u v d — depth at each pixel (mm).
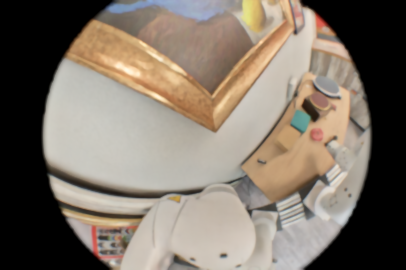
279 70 155
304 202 129
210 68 82
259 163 395
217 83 99
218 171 356
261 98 192
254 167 404
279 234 338
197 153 196
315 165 174
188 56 62
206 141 185
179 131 135
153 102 88
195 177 280
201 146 187
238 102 116
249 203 861
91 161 57
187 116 91
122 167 108
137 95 71
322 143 170
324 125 171
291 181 241
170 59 57
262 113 245
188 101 89
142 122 94
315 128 207
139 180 152
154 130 111
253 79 103
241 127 224
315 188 115
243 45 71
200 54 65
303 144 256
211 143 199
